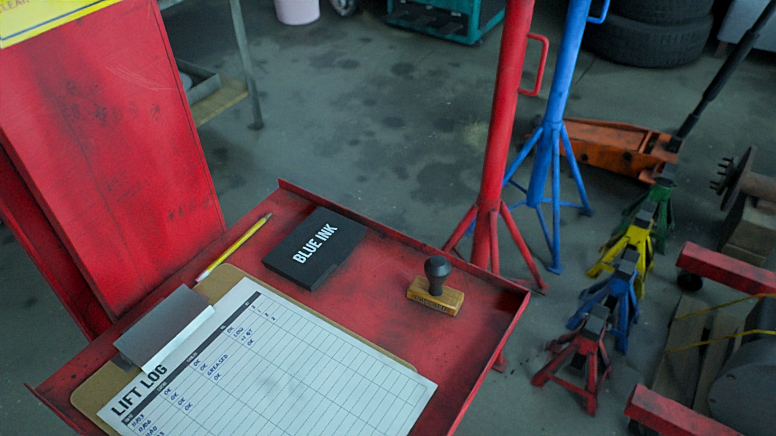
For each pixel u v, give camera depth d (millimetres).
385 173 2450
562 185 2382
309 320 632
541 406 1638
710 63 3168
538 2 3821
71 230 543
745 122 2726
